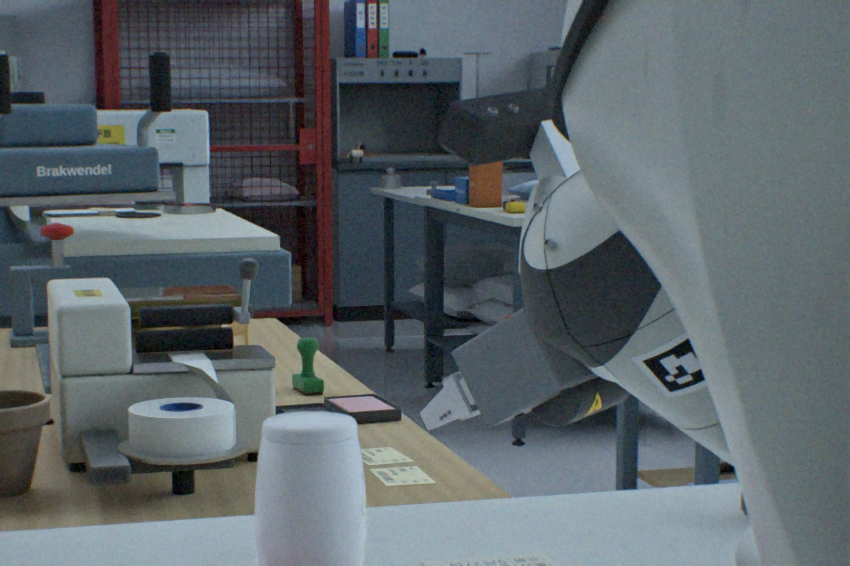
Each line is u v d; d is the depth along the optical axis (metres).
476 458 5.324
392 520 1.366
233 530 1.339
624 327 0.690
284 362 2.479
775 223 0.266
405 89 8.978
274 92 8.287
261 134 8.910
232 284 3.096
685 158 0.282
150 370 1.752
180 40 8.726
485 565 1.230
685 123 0.281
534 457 5.333
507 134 0.862
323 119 8.208
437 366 6.729
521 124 0.866
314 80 8.464
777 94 0.260
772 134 0.263
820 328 0.264
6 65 2.759
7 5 8.491
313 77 8.925
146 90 8.212
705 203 0.279
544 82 8.935
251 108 8.843
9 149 2.900
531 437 5.643
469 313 6.813
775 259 0.268
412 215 8.488
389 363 7.220
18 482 1.655
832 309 0.262
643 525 1.344
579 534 1.318
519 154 0.882
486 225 5.739
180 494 1.658
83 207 6.391
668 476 4.147
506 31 9.135
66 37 8.586
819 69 0.251
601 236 0.684
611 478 5.034
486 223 5.738
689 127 0.281
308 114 8.952
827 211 0.257
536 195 0.847
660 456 5.333
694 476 3.764
